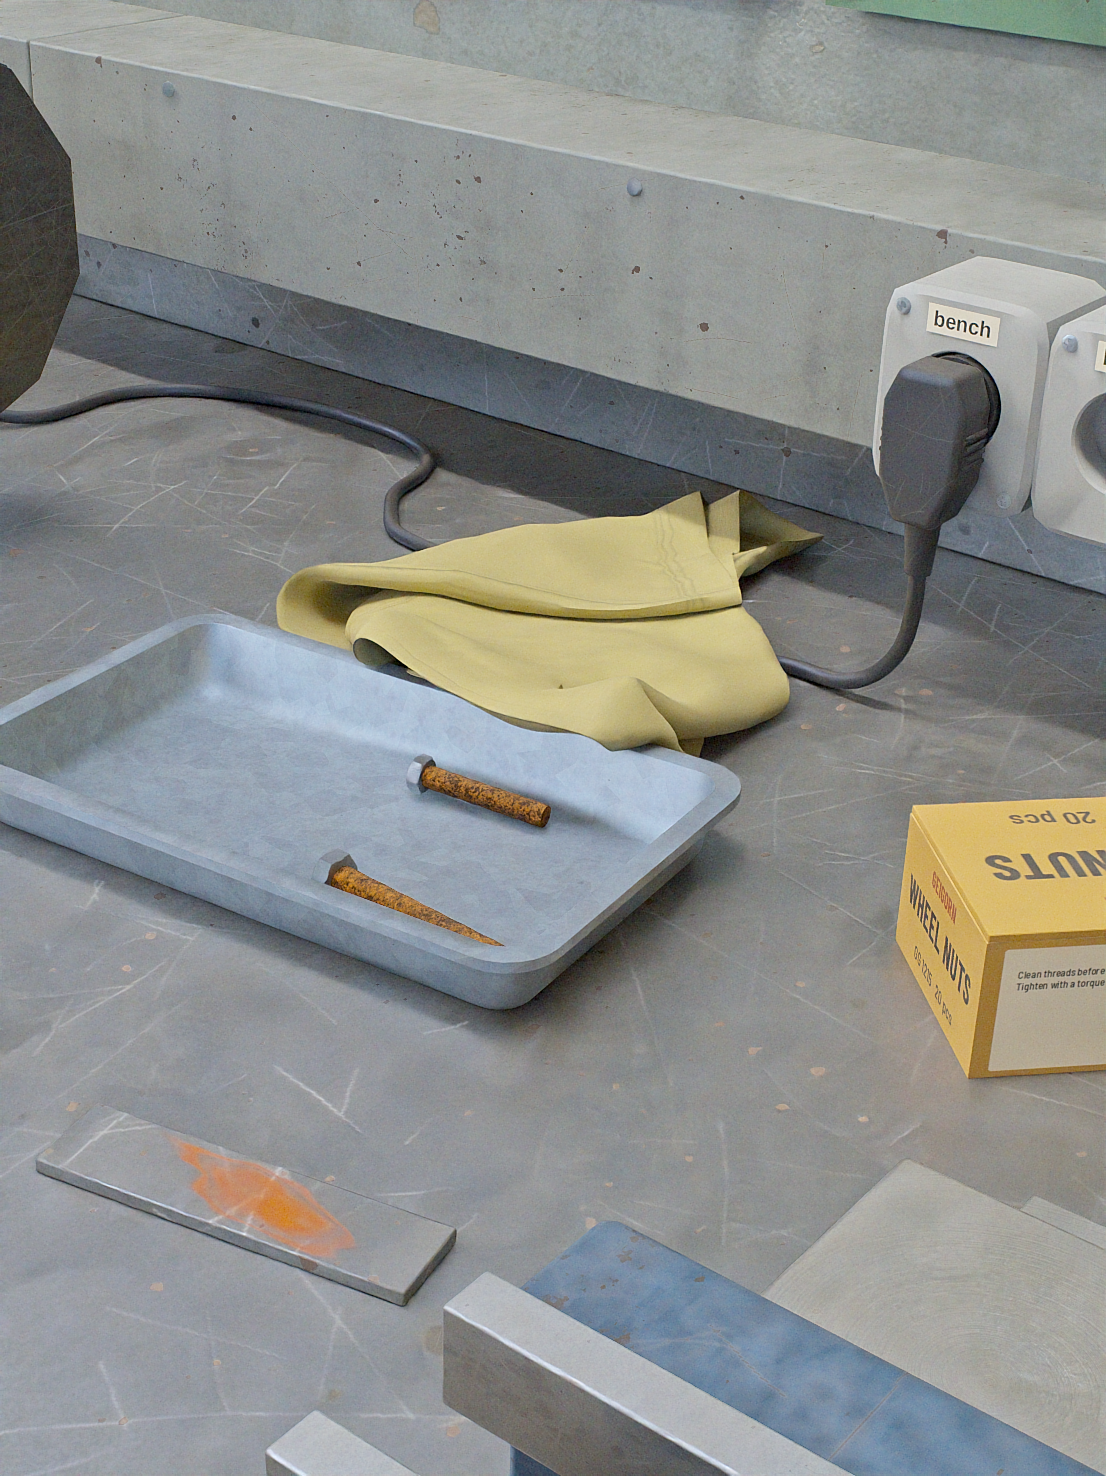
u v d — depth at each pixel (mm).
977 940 671
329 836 804
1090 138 969
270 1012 706
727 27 1061
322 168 1092
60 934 743
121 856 771
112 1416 550
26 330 979
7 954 732
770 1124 662
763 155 998
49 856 788
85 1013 703
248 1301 588
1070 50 960
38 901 761
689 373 998
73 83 1182
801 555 1055
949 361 842
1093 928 666
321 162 1091
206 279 1318
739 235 955
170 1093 667
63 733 840
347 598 975
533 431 1199
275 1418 551
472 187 1038
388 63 1163
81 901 762
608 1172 640
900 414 841
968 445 836
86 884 772
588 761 819
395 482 1125
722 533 1045
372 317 1246
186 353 1301
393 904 739
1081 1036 684
